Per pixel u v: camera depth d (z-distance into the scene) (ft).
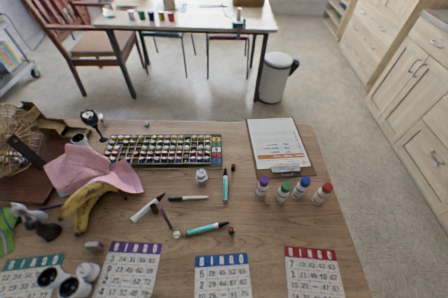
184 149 2.700
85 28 5.499
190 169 2.607
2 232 2.039
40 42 9.423
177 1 6.278
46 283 1.673
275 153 2.776
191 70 8.371
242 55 9.220
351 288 1.874
